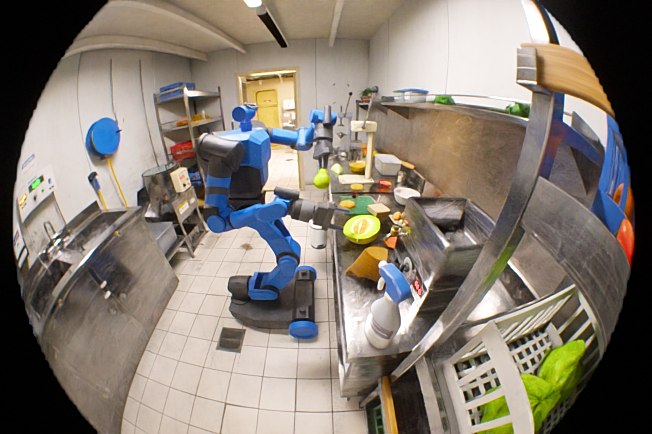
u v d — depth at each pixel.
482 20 0.422
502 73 0.468
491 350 0.211
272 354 1.186
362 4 1.135
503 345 0.190
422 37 0.941
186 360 1.057
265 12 1.003
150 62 1.387
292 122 5.515
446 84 0.860
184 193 1.913
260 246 2.183
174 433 0.581
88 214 1.008
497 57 0.457
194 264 1.903
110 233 0.864
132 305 0.997
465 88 0.717
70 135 0.696
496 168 0.630
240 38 1.830
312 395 0.958
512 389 0.141
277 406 0.887
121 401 0.574
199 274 1.787
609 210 0.076
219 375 1.013
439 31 0.749
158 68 1.556
